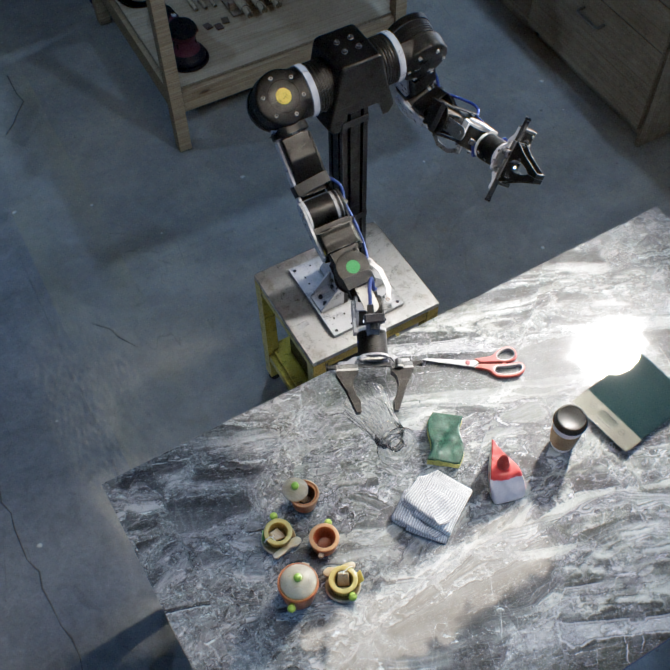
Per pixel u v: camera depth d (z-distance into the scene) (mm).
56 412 2768
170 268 3064
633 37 3104
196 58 3202
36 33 3733
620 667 1656
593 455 1888
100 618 2426
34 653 2378
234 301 2987
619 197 3216
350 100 1809
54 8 3820
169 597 1735
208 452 1901
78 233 3152
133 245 3120
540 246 3100
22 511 2594
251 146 3371
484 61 3613
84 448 2701
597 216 3170
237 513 1826
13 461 2680
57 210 3210
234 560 1773
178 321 2946
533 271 2150
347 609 1719
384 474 1869
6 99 3522
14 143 3392
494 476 1797
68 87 3555
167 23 2928
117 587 2472
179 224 3169
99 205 3221
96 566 2504
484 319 2076
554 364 2009
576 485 1852
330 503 1836
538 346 2035
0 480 2647
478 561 1767
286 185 3263
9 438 2722
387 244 2498
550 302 2100
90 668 2356
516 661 1664
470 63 3607
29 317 2961
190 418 2752
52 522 2575
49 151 3367
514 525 1807
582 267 2155
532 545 1784
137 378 2831
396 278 2434
